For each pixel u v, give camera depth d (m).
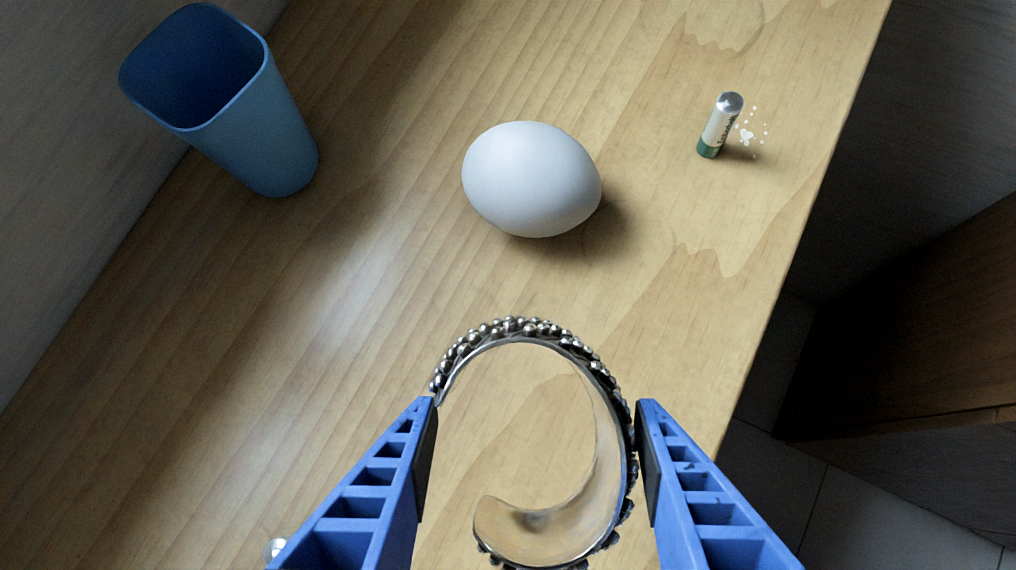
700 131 0.364
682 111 0.369
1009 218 0.640
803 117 0.362
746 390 1.111
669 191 0.354
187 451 0.328
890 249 0.881
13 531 0.322
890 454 0.764
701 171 0.356
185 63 0.311
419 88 0.388
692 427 0.313
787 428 1.016
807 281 1.089
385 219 0.361
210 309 0.352
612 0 0.398
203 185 0.378
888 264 0.919
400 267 0.351
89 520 0.321
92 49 0.306
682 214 0.349
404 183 0.368
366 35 0.403
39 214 0.317
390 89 0.389
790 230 0.341
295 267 0.356
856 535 1.026
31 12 0.274
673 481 0.134
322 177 0.373
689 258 0.341
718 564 0.121
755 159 0.356
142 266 0.364
